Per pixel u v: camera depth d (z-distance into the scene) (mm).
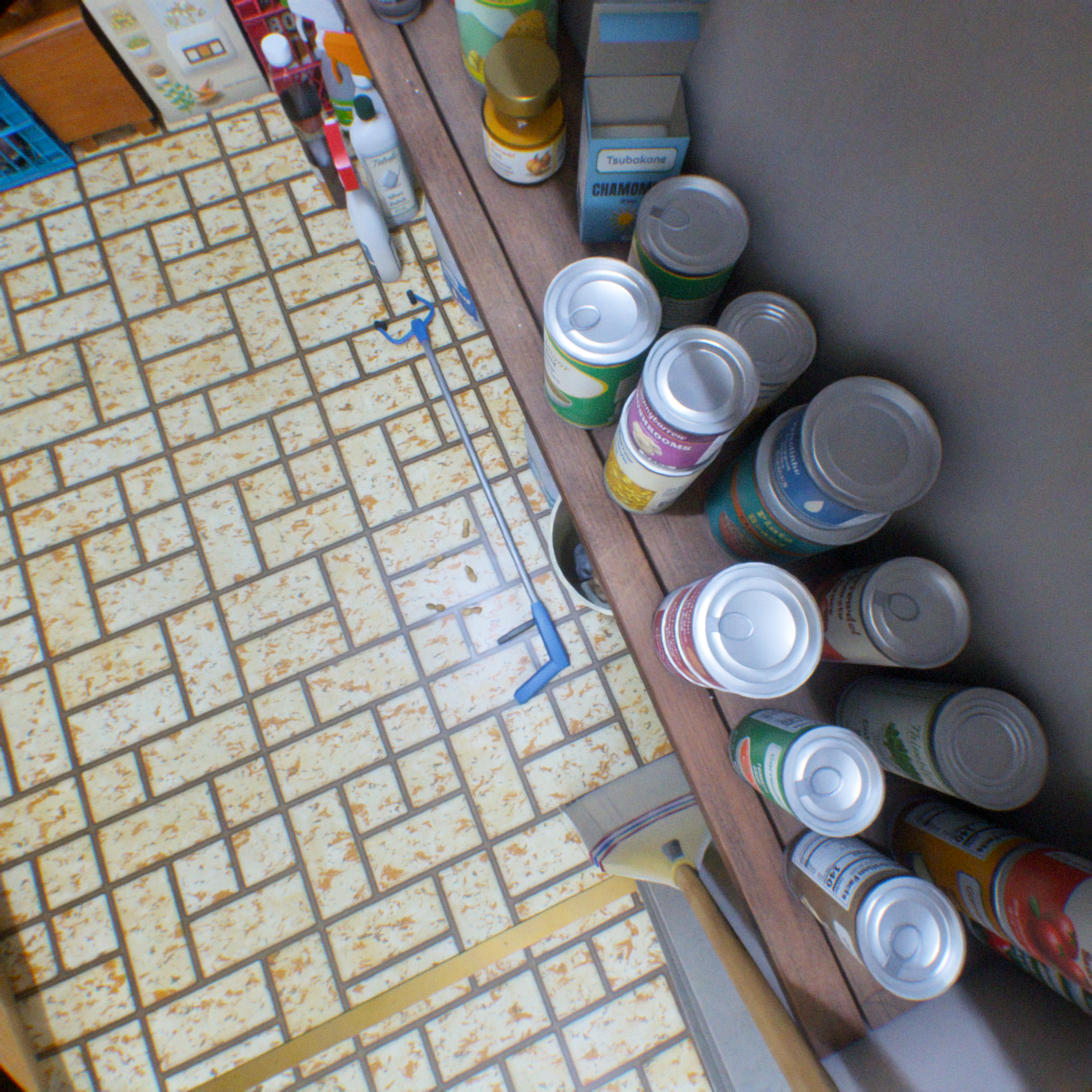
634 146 416
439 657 949
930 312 304
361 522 990
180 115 1130
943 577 352
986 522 324
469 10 483
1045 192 232
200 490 991
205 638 941
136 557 964
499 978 856
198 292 1067
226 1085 814
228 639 942
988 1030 362
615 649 962
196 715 916
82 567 957
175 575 960
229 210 1104
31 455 993
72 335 1040
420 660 947
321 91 1103
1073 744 329
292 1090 818
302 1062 823
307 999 842
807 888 377
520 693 915
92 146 1110
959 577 361
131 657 931
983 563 338
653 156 425
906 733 354
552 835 899
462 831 896
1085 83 204
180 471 997
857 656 373
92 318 1049
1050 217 234
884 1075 364
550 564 987
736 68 369
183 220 1096
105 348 1038
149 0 949
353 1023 835
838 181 327
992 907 325
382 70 545
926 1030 381
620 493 438
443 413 1036
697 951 545
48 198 1095
